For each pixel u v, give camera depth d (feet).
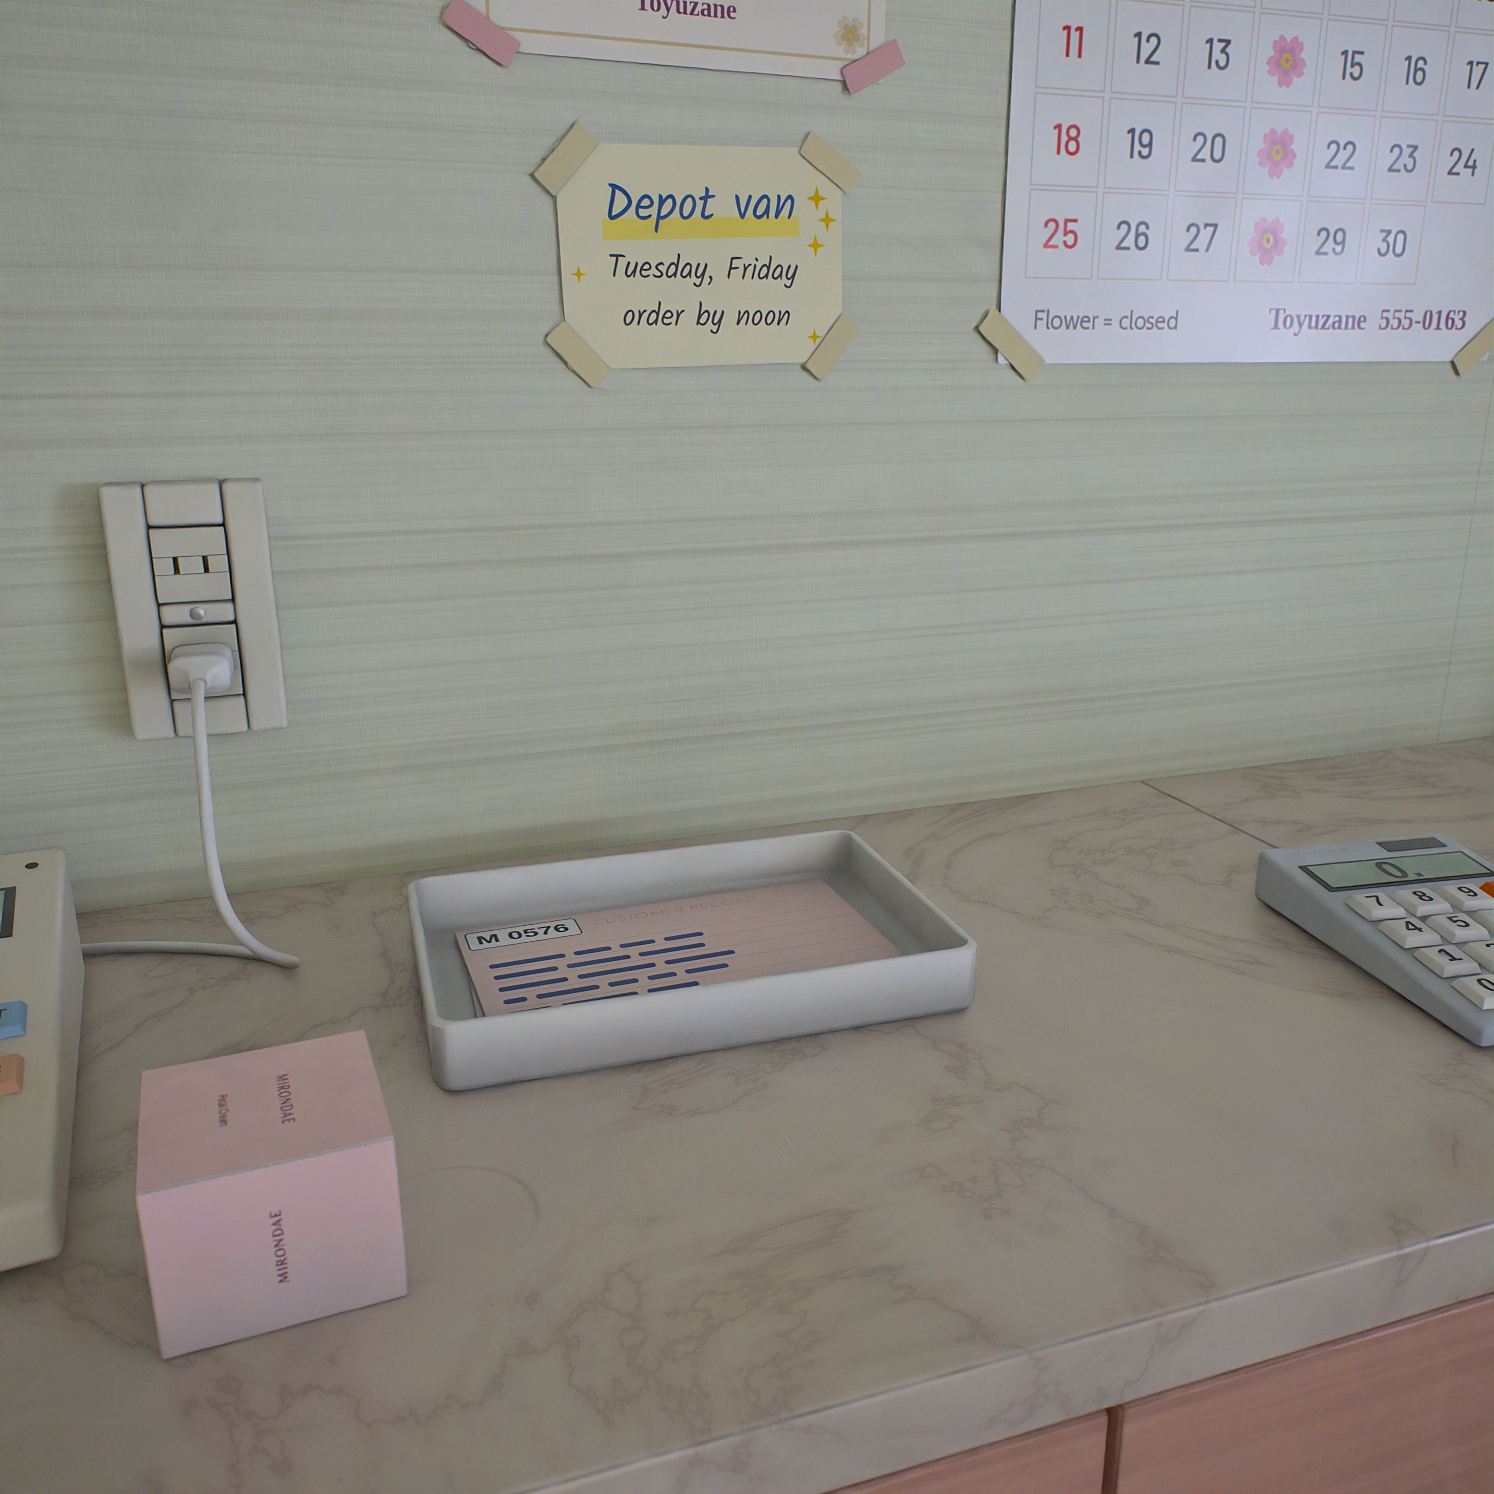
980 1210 1.390
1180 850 2.391
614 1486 1.076
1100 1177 1.445
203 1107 1.262
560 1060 1.634
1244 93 2.429
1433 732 3.037
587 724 2.346
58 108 1.838
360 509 2.118
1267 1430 1.354
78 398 1.943
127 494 1.932
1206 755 2.834
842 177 2.220
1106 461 2.552
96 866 2.134
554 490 2.213
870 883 2.130
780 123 2.171
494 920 2.059
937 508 2.459
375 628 2.177
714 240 2.181
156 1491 1.049
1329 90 2.485
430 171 2.017
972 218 2.327
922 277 2.326
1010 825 2.520
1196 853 2.376
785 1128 1.538
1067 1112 1.568
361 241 2.012
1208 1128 1.535
